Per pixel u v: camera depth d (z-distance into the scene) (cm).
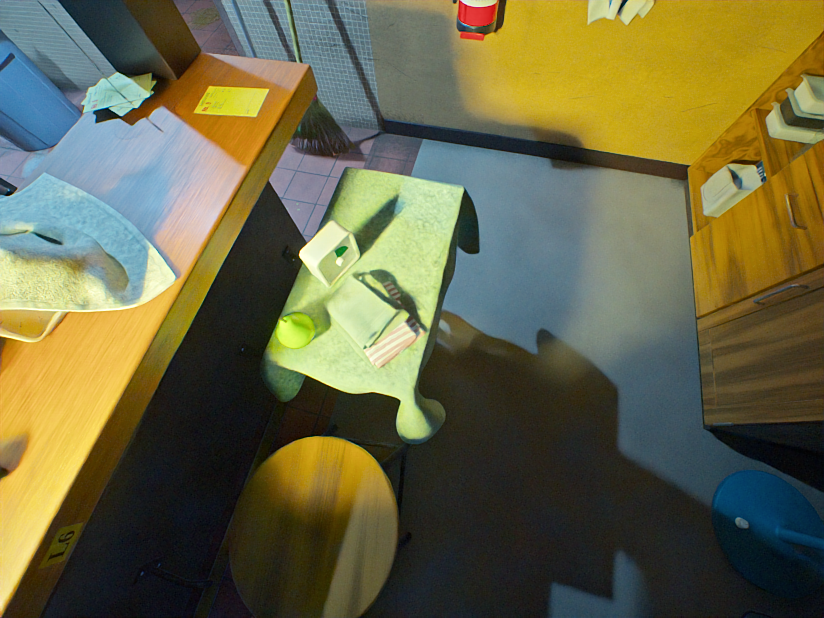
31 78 175.8
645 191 162.5
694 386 125.2
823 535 102.7
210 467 103.0
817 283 85.9
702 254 131.8
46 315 41.0
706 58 117.0
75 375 39.6
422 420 63.4
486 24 113.5
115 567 74.8
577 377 128.7
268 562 55.6
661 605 100.0
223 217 48.8
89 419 37.4
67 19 169.6
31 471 35.4
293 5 137.2
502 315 140.3
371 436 123.8
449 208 72.5
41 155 194.2
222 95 59.1
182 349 81.4
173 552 93.9
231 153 53.2
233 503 116.9
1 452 36.3
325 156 181.6
